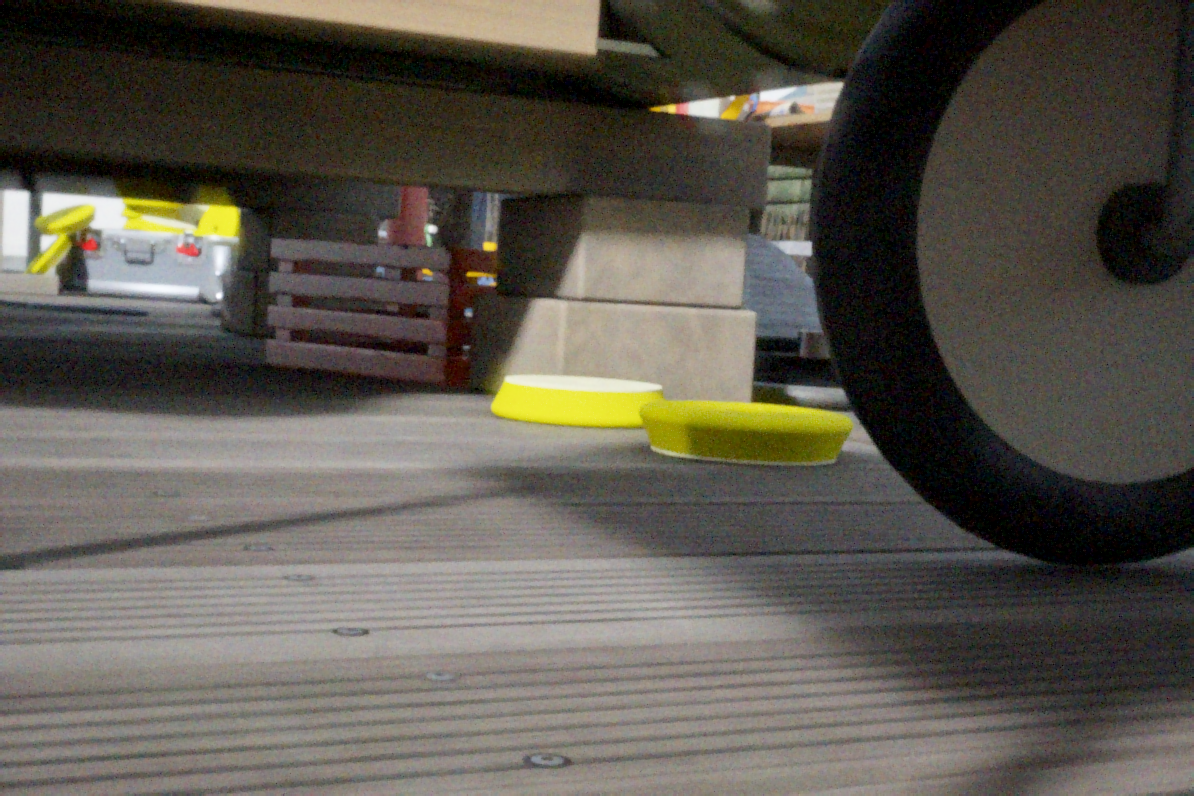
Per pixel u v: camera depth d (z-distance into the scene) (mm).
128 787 359
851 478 1051
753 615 590
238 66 1356
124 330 2398
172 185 2418
